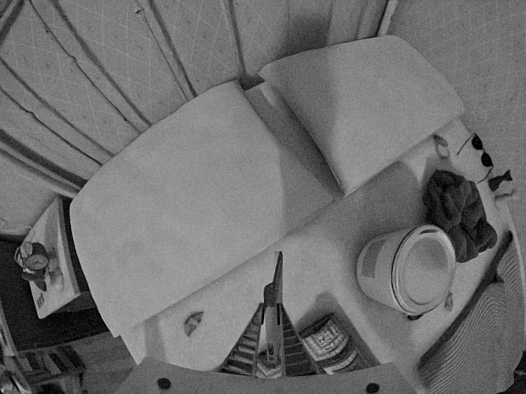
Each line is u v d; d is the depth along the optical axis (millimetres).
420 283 244
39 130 297
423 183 451
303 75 425
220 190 338
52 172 423
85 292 455
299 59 452
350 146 380
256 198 342
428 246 260
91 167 544
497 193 411
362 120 373
